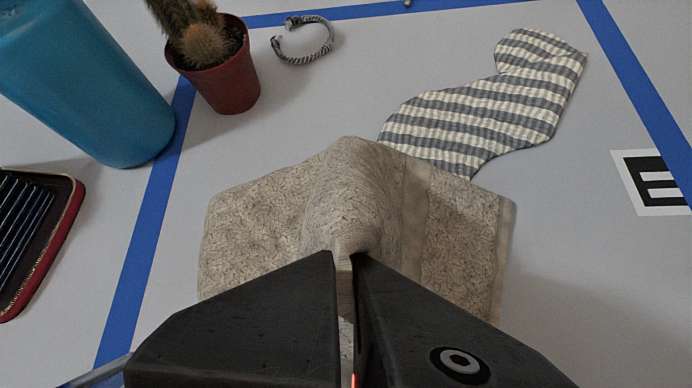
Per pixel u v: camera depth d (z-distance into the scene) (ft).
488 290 0.629
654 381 0.557
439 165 0.771
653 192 0.704
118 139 0.771
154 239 0.779
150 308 0.706
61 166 0.915
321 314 0.184
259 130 0.898
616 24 0.935
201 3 0.787
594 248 0.665
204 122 0.933
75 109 0.671
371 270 0.278
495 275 0.642
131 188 0.855
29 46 0.557
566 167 0.752
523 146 0.777
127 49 1.122
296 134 0.878
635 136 0.770
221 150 0.881
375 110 0.887
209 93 0.843
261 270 0.674
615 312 0.610
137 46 1.124
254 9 1.149
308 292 0.213
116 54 0.703
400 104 0.887
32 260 0.782
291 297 0.202
